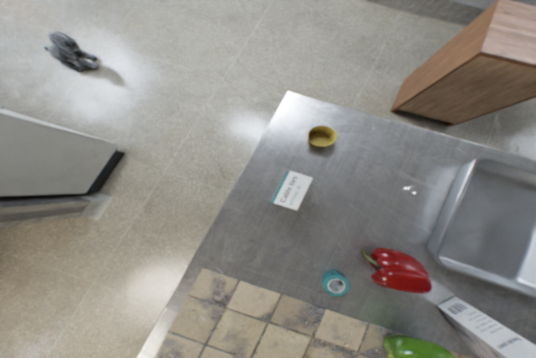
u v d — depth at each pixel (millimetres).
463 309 316
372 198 373
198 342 330
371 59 1409
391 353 293
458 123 1252
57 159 916
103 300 1137
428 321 337
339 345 330
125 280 1155
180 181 1256
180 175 1262
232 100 1352
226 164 1275
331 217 367
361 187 377
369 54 1416
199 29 1448
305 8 1482
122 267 1167
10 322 1116
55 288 1147
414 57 1412
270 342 330
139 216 1218
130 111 1337
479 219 364
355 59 1408
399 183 378
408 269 288
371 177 380
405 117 1334
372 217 367
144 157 1282
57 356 1088
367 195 374
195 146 1296
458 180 364
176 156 1284
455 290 346
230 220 366
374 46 1427
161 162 1277
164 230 1204
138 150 1290
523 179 368
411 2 1413
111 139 1303
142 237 1197
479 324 284
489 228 361
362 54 1416
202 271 349
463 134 1314
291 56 1412
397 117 1333
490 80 861
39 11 1472
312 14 1473
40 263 1170
